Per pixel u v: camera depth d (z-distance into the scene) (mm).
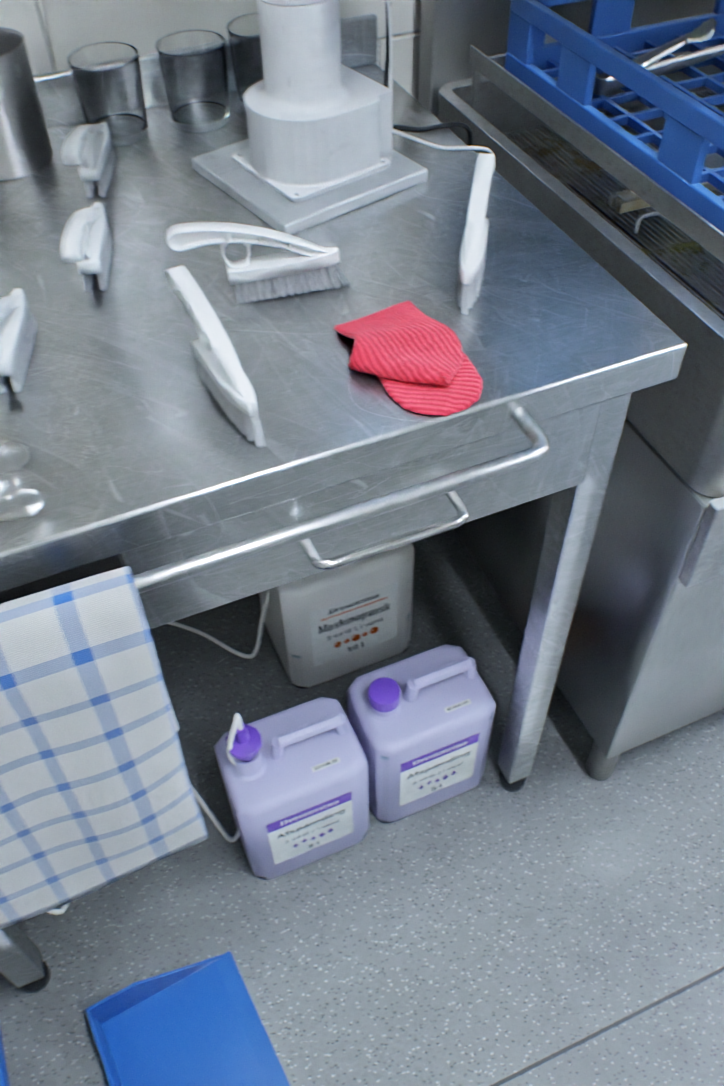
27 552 664
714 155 1236
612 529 1131
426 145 1056
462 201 969
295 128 913
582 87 1027
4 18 1029
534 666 1187
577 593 1086
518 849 1399
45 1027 1246
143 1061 1214
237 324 832
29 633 630
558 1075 1194
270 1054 1218
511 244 911
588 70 1008
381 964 1292
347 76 975
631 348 796
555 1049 1215
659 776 1472
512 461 727
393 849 1403
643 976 1273
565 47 1033
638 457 1028
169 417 750
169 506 689
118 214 968
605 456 912
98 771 750
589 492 945
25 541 663
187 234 800
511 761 1387
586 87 1021
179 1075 1202
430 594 1728
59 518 677
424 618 1692
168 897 1362
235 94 1161
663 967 1280
